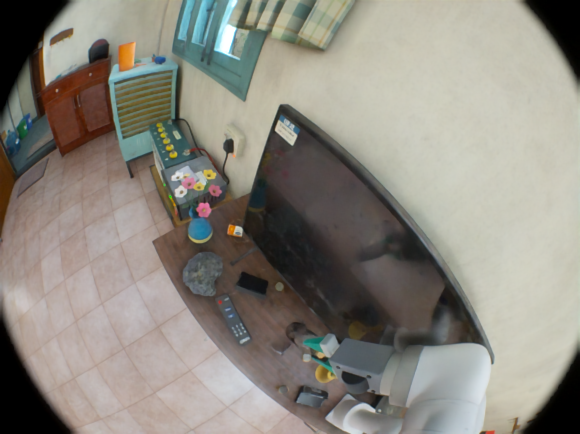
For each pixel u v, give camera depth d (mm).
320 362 219
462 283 309
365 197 245
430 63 189
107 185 914
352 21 225
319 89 374
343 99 351
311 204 324
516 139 130
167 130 871
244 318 483
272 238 473
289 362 445
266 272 600
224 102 645
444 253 330
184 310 806
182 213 693
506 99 113
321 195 299
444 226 312
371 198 239
